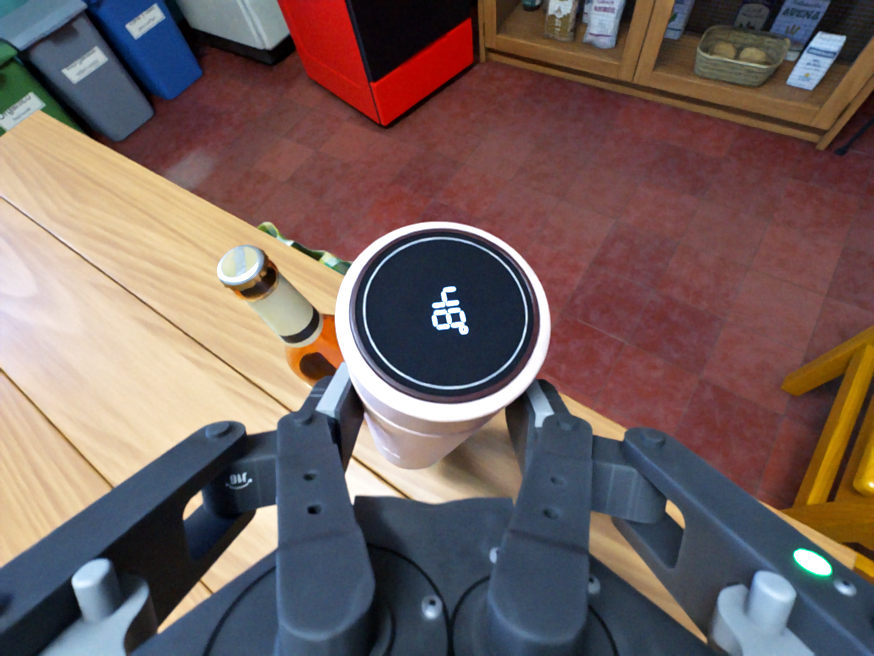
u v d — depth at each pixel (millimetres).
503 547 60
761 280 1214
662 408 1093
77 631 63
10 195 632
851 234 1239
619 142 1528
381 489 368
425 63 1634
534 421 115
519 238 1398
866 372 801
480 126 1667
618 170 1470
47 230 588
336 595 53
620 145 1521
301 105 1890
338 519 68
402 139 1696
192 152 1847
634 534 99
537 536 65
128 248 546
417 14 1519
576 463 83
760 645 62
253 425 411
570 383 1156
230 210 1649
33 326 508
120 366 464
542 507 72
